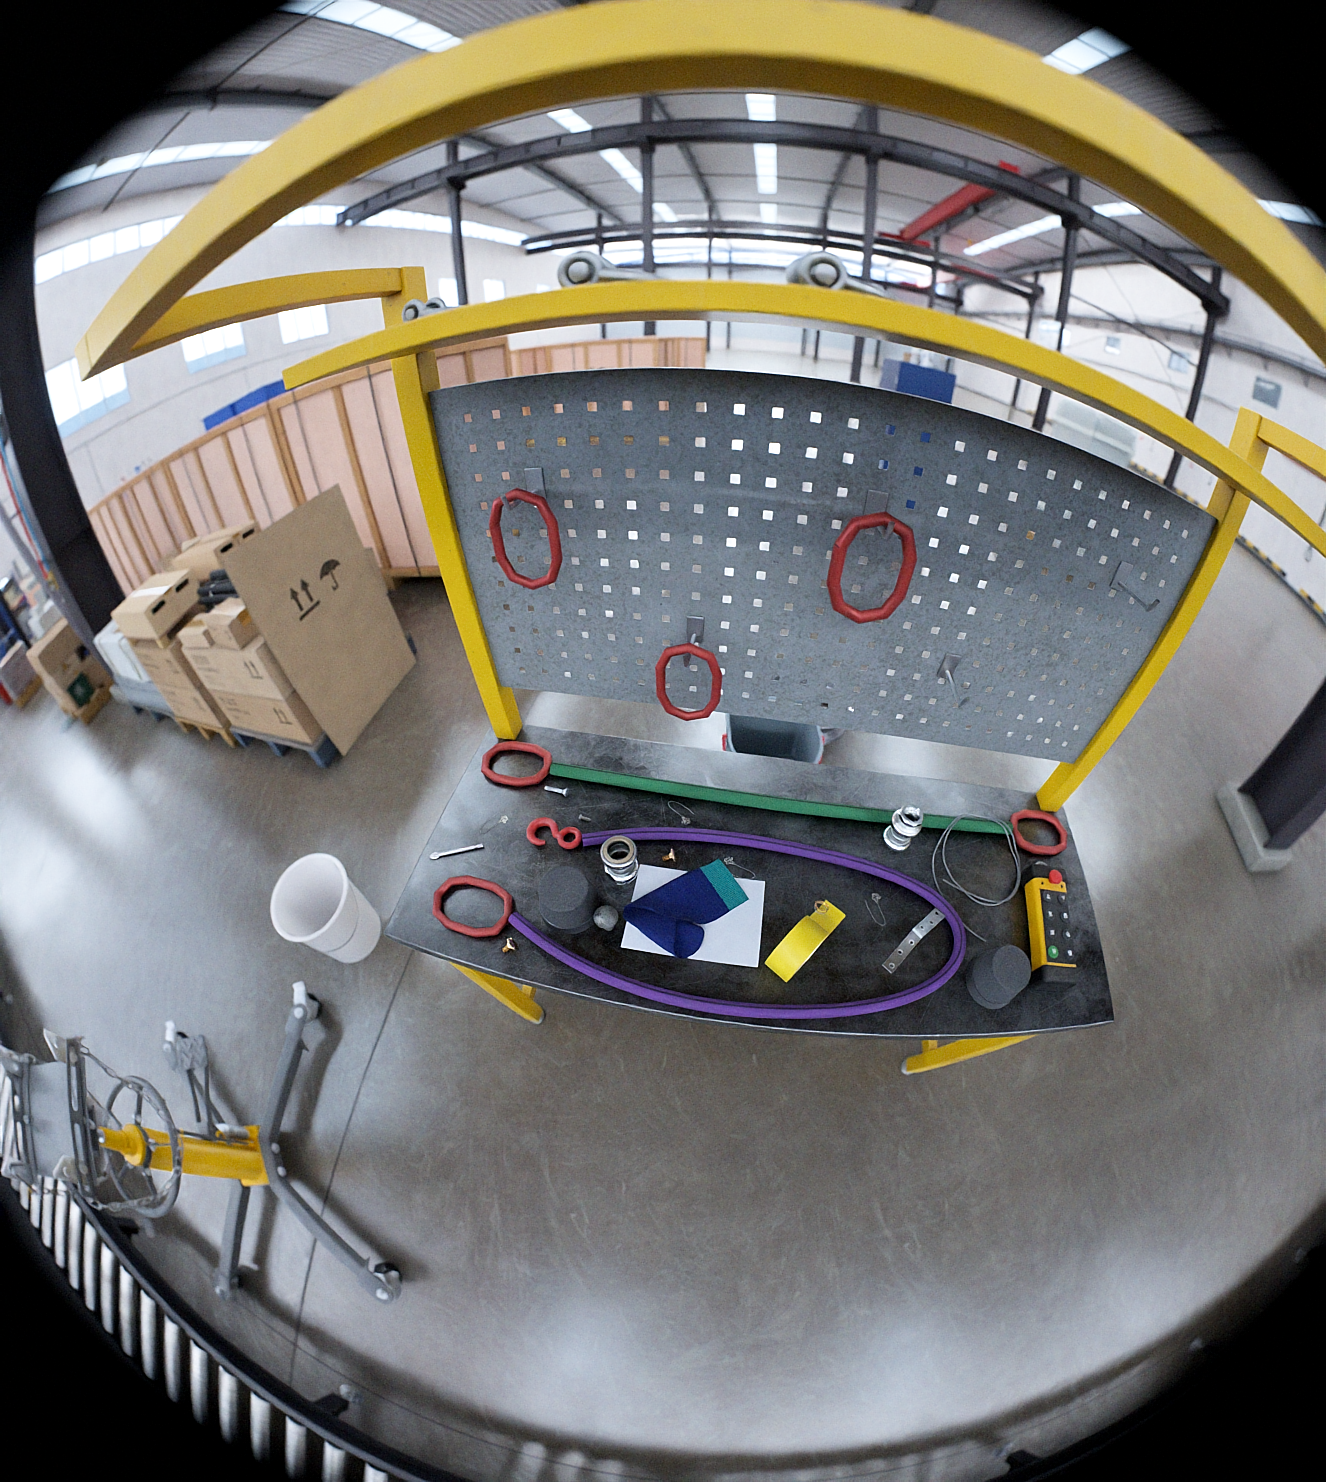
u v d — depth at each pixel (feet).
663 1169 2.844
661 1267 2.241
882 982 1.786
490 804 2.438
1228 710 6.588
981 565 1.515
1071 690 1.780
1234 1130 1.632
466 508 1.742
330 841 4.851
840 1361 1.446
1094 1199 1.939
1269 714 6.576
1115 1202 1.815
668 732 6.058
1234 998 2.783
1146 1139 2.152
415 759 5.749
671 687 2.277
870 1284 1.972
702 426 1.393
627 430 1.440
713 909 2.046
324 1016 3.469
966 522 1.418
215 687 4.977
